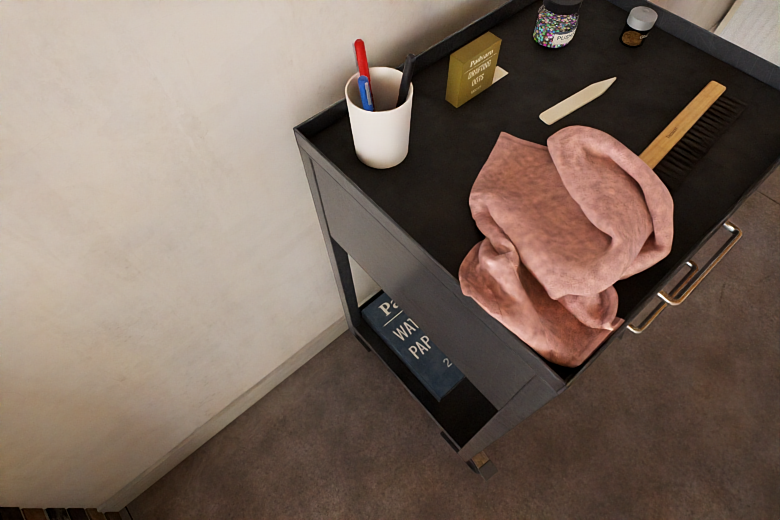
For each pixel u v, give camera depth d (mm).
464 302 496
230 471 1233
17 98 429
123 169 552
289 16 565
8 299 566
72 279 611
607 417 1292
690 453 1243
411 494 1201
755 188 540
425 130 627
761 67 661
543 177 559
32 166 479
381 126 523
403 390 1335
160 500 1200
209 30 509
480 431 787
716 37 682
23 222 513
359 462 1241
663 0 1396
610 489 1202
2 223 498
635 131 622
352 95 550
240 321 980
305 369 1369
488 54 608
